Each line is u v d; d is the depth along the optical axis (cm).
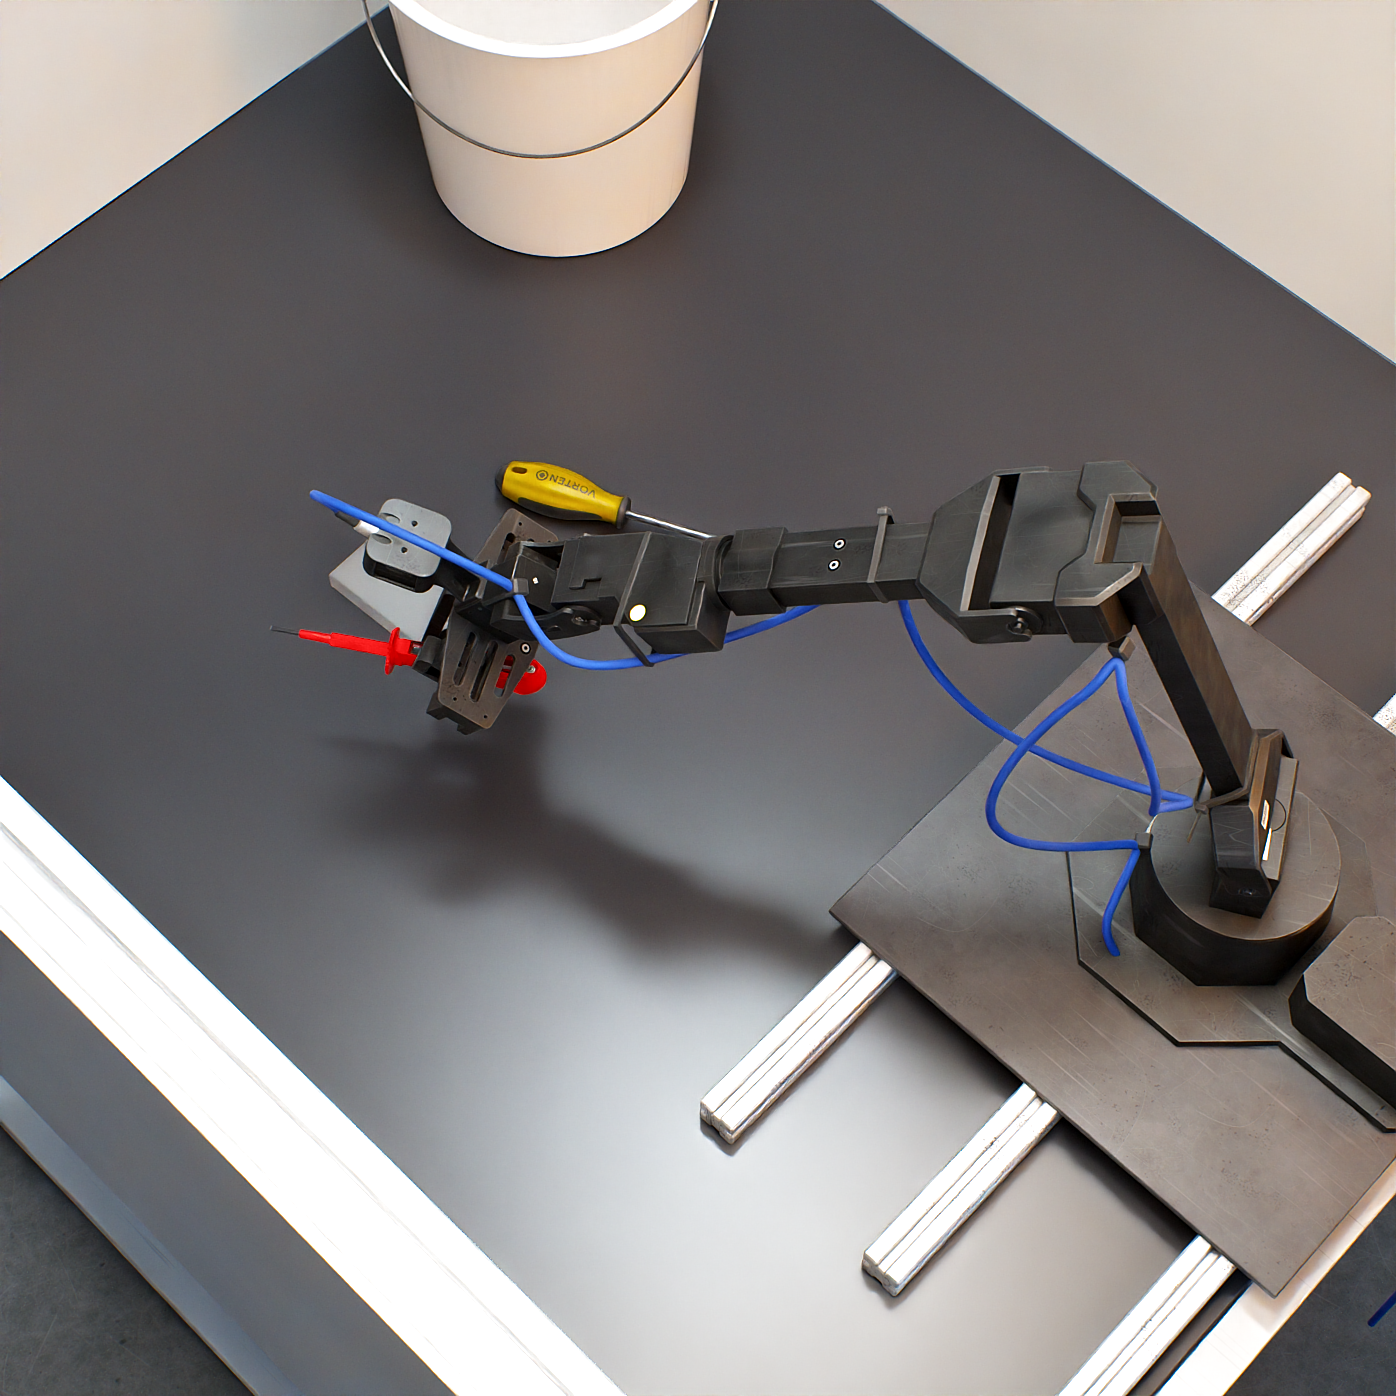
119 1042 103.7
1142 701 176.8
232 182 203.3
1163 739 175.3
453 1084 165.9
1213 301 198.8
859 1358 157.5
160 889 172.5
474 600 157.1
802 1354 157.5
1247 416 193.4
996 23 204.1
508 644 161.4
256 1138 101.8
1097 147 205.0
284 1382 219.4
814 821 175.8
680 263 200.0
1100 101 201.0
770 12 213.2
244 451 190.5
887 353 195.9
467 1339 97.9
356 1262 99.3
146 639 182.3
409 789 176.6
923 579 138.9
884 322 197.4
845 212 202.7
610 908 172.3
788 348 196.0
